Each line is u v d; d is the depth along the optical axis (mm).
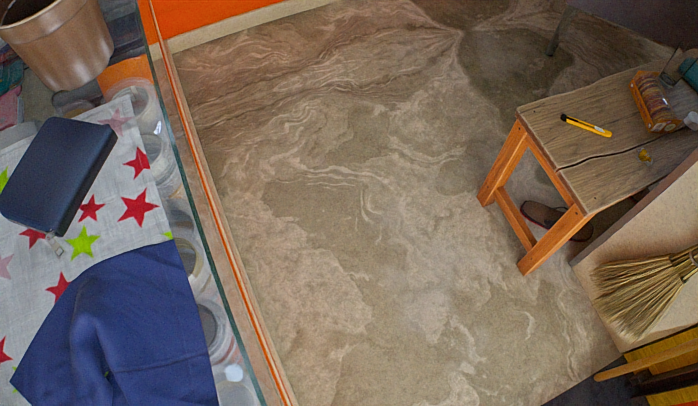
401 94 1810
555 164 1110
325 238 1557
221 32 1907
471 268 1524
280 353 1401
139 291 487
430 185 1647
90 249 507
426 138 1727
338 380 1372
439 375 1382
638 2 1499
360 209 1603
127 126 577
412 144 1715
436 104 1794
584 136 1146
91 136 534
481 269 1523
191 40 1872
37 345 457
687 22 1462
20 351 454
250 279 1494
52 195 497
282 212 1593
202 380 451
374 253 1539
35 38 489
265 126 1736
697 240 968
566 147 1130
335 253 1536
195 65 1861
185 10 1742
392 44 1921
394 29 1959
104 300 472
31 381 440
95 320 436
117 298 481
